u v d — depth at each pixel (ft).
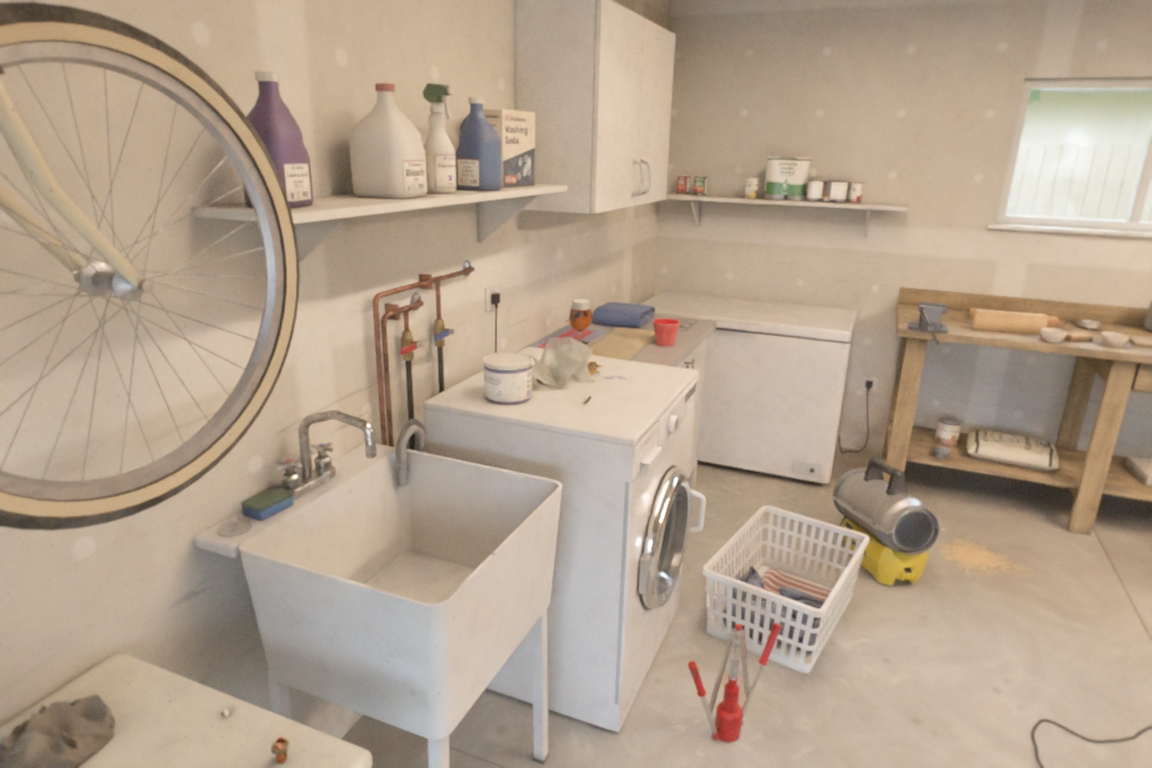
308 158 4.879
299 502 5.593
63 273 4.048
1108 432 10.686
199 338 4.932
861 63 12.336
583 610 6.897
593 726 7.292
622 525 6.463
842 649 8.503
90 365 4.263
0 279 3.762
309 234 5.134
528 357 7.080
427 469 6.530
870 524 9.656
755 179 13.027
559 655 7.168
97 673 4.423
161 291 4.620
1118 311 11.833
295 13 5.302
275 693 5.409
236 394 3.910
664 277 14.728
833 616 8.529
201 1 4.594
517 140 7.468
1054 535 11.165
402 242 6.868
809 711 7.553
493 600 5.090
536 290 9.732
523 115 7.490
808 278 13.646
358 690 4.941
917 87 12.118
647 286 14.436
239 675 5.711
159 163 4.485
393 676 4.742
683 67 13.465
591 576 6.750
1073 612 9.294
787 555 10.441
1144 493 10.940
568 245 10.513
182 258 4.726
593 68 7.991
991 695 7.837
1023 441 12.028
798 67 12.725
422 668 4.601
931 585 9.801
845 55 12.395
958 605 9.382
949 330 11.208
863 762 6.940
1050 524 11.494
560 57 8.098
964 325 11.557
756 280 14.030
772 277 13.897
